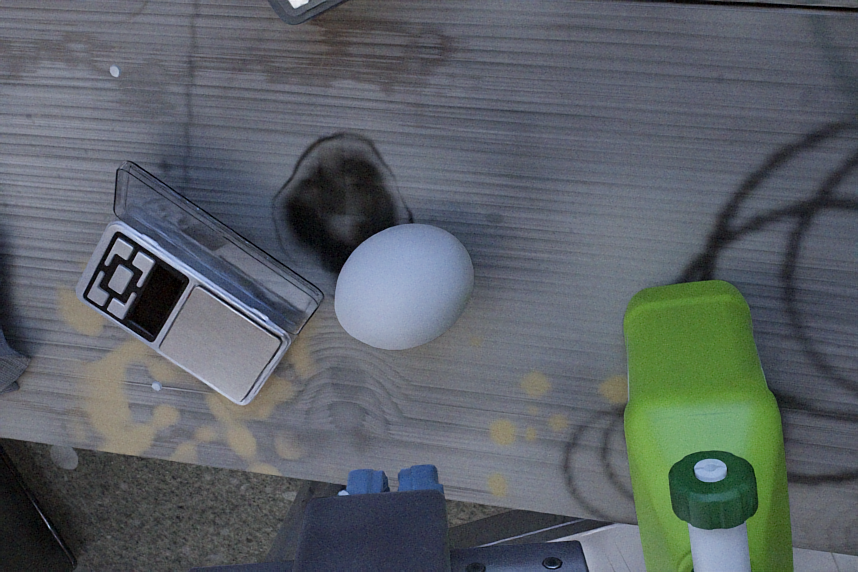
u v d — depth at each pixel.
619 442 0.534
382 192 0.492
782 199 0.454
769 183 0.451
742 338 0.419
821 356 0.486
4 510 1.914
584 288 0.495
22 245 0.552
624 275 0.487
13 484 1.954
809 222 0.456
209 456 0.597
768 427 0.367
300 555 0.184
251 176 0.503
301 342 0.545
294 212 0.507
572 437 0.538
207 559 1.981
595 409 0.527
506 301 0.507
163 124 0.499
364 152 0.484
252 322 0.523
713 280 0.473
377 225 0.501
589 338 0.508
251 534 1.924
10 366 0.582
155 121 0.499
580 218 0.478
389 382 0.545
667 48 0.432
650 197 0.466
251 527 1.915
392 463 0.572
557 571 0.207
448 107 0.465
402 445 0.564
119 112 0.501
